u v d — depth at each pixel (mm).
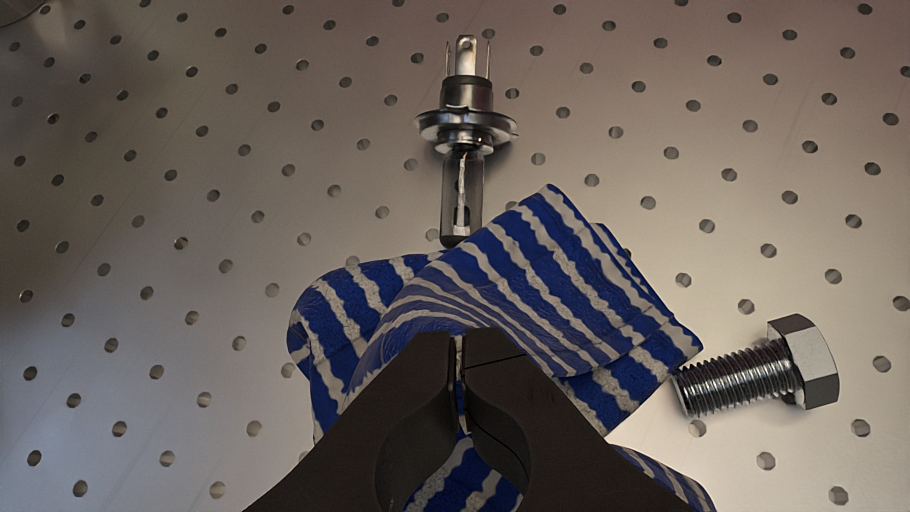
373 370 204
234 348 280
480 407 147
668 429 248
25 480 269
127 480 264
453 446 160
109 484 264
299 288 285
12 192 319
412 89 315
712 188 280
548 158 294
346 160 305
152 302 290
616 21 316
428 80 316
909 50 293
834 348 252
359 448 135
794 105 290
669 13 314
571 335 239
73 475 267
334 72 324
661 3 317
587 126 297
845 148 280
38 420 277
